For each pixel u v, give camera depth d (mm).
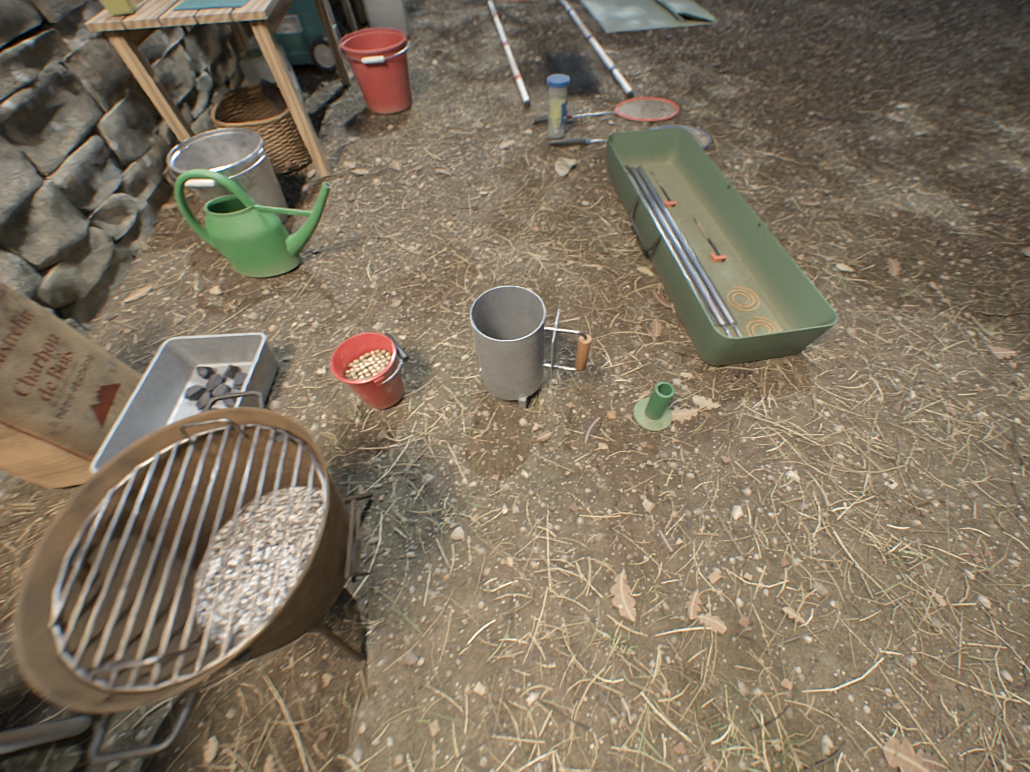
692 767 609
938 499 819
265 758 624
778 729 627
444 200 1469
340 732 640
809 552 777
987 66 2036
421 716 649
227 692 669
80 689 396
